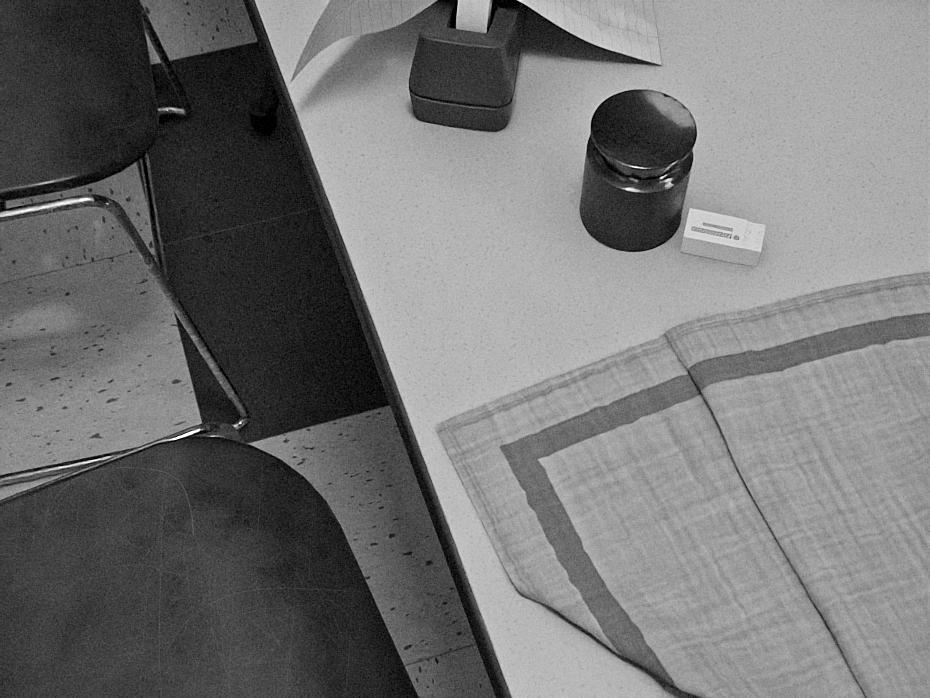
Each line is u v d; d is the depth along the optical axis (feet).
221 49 6.291
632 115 2.534
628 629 2.227
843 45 2.978
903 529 2.368
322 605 3.366
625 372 2.529
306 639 3.294
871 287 2.636
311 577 3.405
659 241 2.670
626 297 2.622
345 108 2.866
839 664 2.239
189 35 6.335
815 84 2.917
